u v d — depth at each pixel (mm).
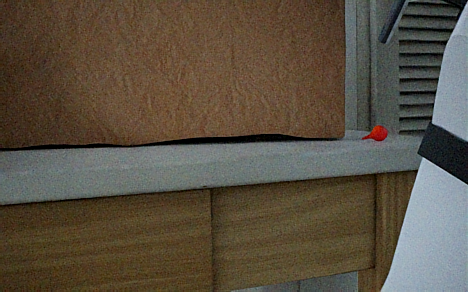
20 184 531
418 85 1373
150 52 708
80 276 581
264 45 721
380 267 719
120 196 591
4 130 684
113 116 703
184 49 712
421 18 1370
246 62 718
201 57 713
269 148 667
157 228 606
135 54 703
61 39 687
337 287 1350
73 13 689
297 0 719
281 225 676
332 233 700
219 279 653
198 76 713
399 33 1346
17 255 559
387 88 1335
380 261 718
